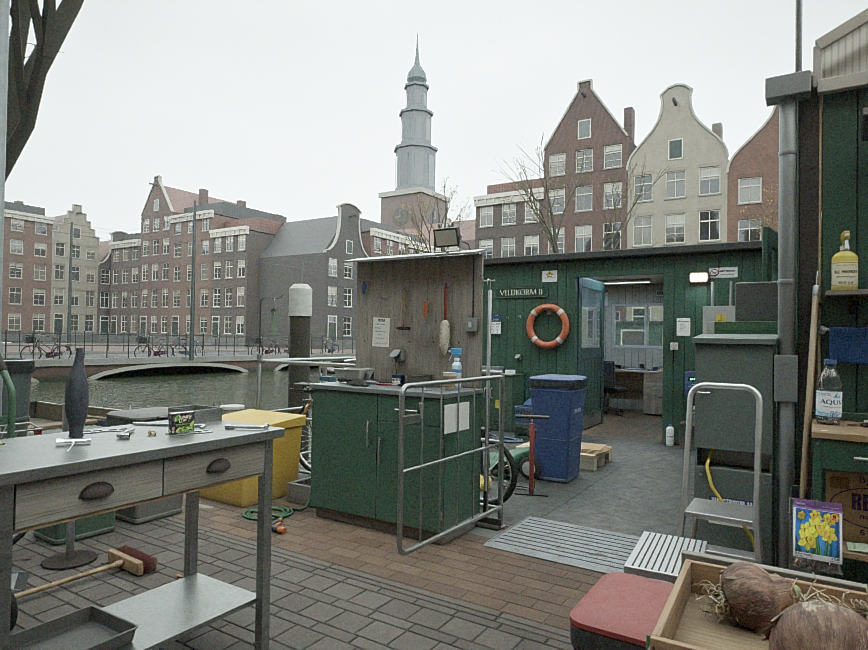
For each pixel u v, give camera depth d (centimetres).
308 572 308.7
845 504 228.9
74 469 167.6
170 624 209.9
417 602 275.6
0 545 155.0
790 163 274.1
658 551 205.8
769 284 380.6
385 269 430.0
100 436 208.9
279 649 232.5
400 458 295.9
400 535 295.3
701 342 289.8
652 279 986.2
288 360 540.8
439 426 350.0
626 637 145.2
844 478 229.2
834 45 269.8
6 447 186.5
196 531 256.2
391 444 368.3
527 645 238.7
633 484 509.2
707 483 288.8
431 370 406.9
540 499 456.5
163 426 233.7
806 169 277.6
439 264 405.4
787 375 270.9
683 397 705.3
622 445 698.2
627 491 485.1
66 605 267.2
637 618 150.3
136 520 380.0
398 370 421.8
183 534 364.1
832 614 59.8
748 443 279.8
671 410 712.0
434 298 407.0
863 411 264.0
